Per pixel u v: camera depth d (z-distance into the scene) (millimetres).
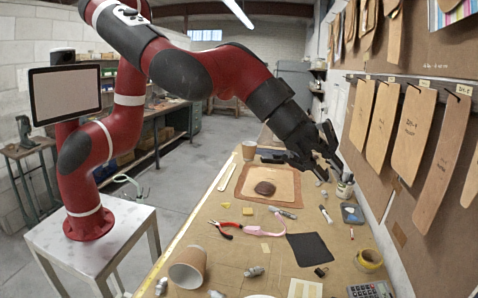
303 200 1043
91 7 403
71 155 521
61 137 557
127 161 2850
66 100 546
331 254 689
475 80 325
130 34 358
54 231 621
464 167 355
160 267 616
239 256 693
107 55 2445
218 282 585
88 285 1245
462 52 358
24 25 1367
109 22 376
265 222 877
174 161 3527
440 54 459
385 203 759
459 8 298
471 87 307
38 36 1560
